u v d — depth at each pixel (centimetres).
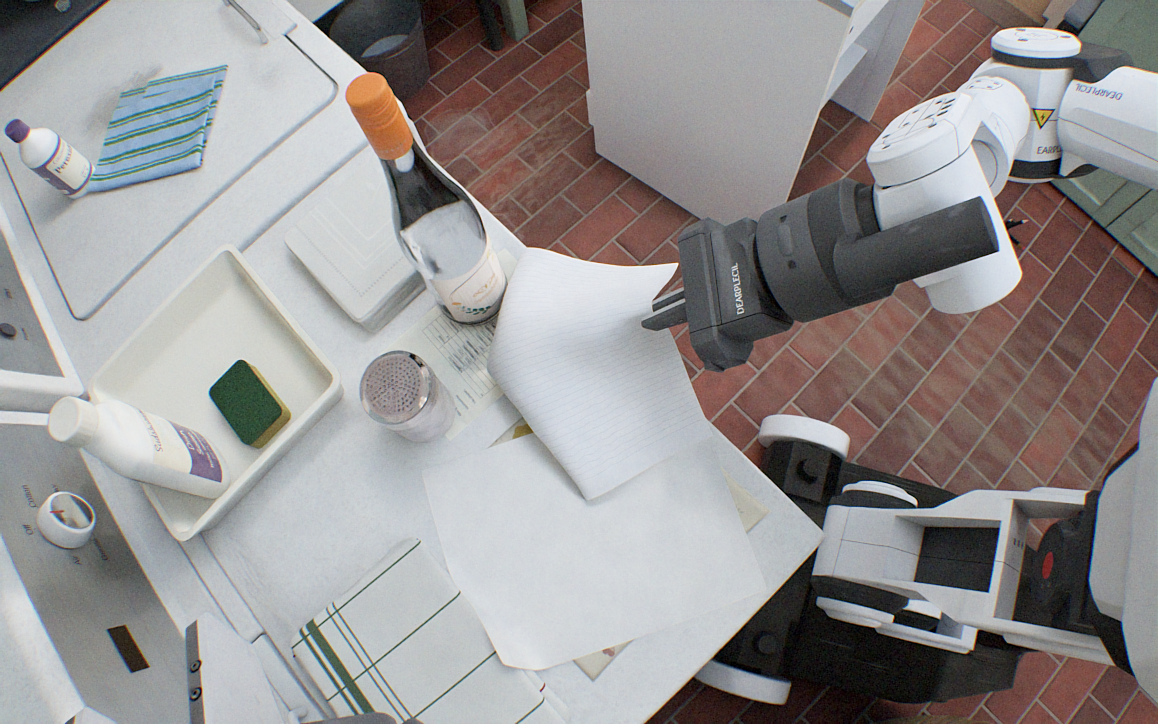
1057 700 130.5
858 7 91.4
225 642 14.8
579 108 188.8
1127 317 158.5
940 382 156.7
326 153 78.3
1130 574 38.4
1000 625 62.9
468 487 64.1
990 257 38.2
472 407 66.8
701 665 57.8
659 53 129.3
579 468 61.4
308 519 64.1
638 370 62.1
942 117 37.3
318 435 66.9
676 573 60.4
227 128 80.5
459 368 68.2
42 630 46.5
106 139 82.0
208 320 71.9
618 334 58.8
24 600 47.1
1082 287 162.1
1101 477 145.9
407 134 43.8
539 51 197.2
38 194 80.5
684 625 59.0
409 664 55.9
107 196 78.9
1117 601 40.9
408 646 56.4
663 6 116.8
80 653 47.8
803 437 135.2
